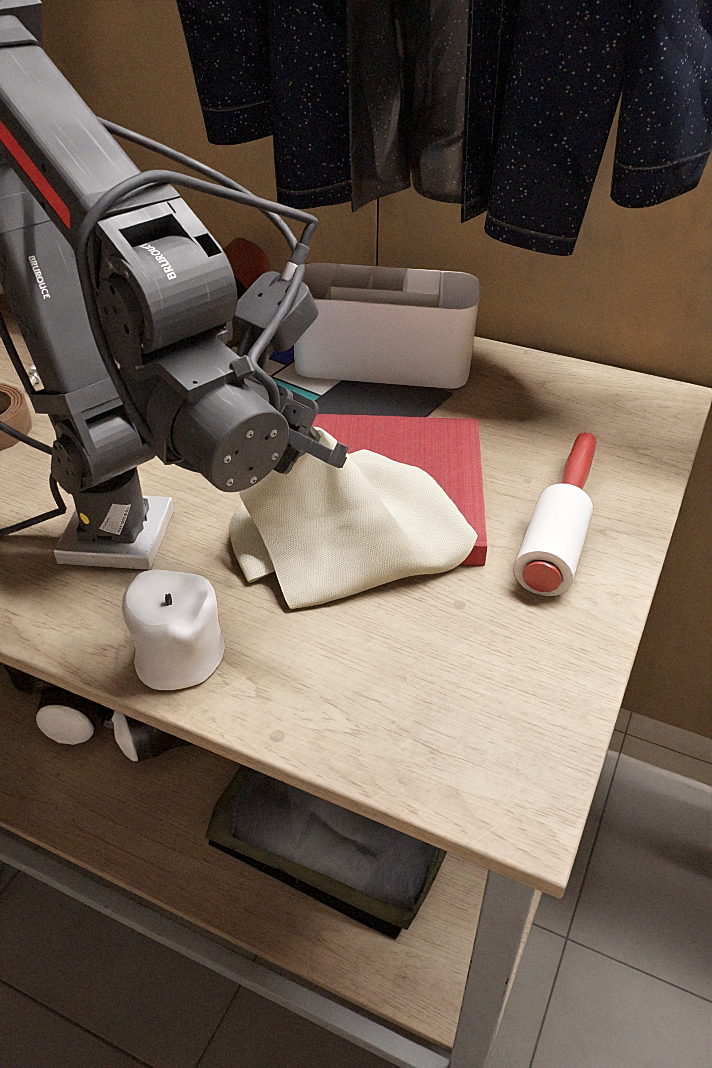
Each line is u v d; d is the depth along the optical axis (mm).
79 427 699
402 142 942
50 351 682
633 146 778
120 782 1227
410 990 1018
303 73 886
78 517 801
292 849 1077
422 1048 985
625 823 1421
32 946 1272
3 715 1314
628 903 1321
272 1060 1160
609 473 911
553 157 823
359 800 622
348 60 835
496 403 1012
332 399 1013
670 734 1552
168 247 515
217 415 529
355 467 757
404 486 826
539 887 586
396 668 713
